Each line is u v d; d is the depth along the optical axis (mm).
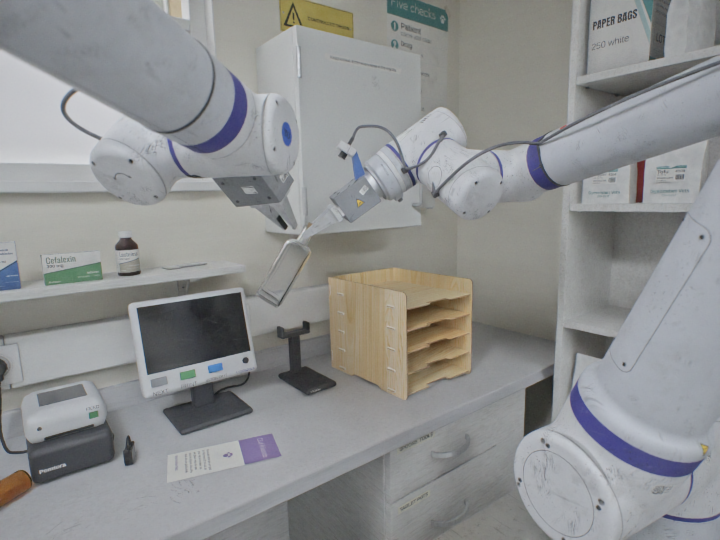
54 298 1034
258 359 1350
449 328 1319
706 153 999
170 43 382
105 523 728
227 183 807
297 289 1395
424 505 1110
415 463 1071
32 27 293
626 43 1070
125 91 375
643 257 1316
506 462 1327
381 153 892
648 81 1130
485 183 770
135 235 1122
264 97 546
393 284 1419
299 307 1380
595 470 555
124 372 1143
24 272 995
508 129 1617
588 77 1120
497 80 1628
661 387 499
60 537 700
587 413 566
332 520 1251
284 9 1287
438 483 1134
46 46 309
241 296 1158
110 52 338
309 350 1458
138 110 404
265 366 1367
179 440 976
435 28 1649
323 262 1472
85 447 861
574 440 582
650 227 1293
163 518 737
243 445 948
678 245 480
